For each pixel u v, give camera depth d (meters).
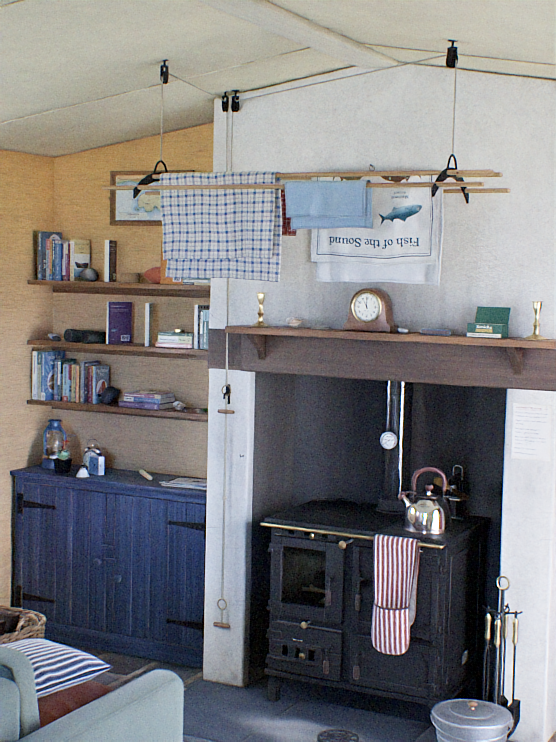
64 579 5.809
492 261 4.656
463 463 5.217
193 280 5.543
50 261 5.922
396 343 4.826
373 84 4.825
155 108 5.210
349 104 4.875
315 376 5.500
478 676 5.149
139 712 3.404
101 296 6.001
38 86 4.595
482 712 4.303
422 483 5.305
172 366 5.845
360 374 4.903
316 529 4.845
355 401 5.421
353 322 4.799
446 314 4.750
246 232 4.233
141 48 4.230
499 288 4.651
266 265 4.246
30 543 5.885
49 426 5.987
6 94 4.661
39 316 6.037
